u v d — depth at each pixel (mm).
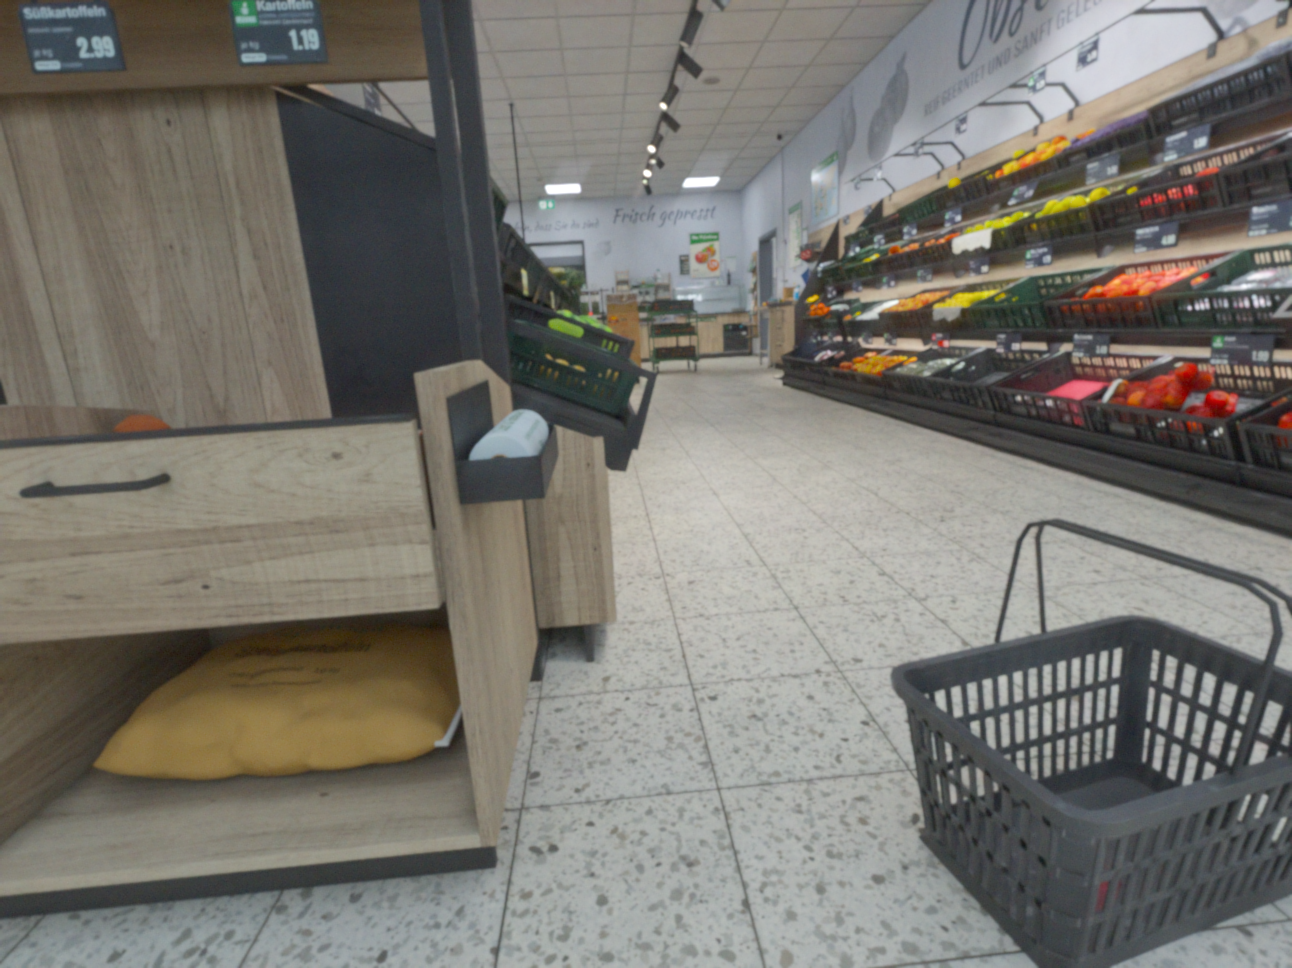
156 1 1020
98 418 1018
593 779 1026
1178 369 2256
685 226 12884
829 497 2537
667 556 1997
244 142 1113
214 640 1255
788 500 2530
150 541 653
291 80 1058
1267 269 2396
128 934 801
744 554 1974
